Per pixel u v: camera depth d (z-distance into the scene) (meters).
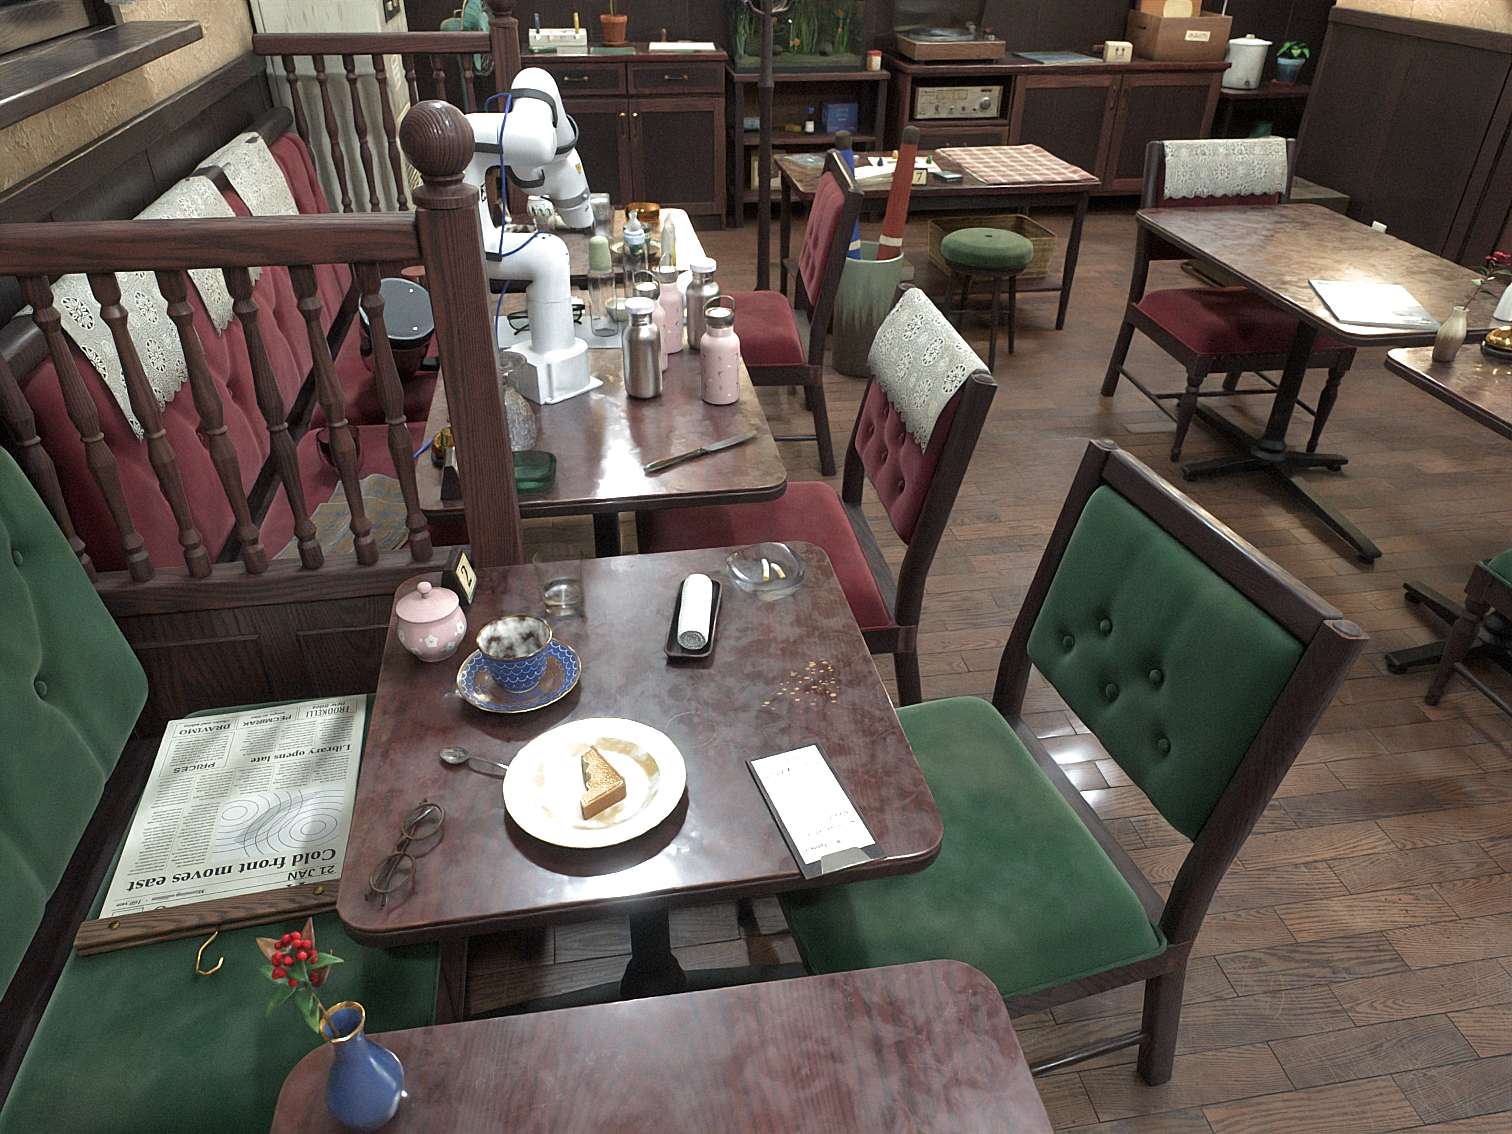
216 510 1.815
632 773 1.114
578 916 0.992
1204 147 3.140
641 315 1.851
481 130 1.691
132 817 1.377
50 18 1.759
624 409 1.897
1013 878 1.301
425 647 1.249
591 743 1.145
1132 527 1.350
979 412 1.637
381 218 1.263
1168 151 3.126
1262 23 5.443
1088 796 1.978
